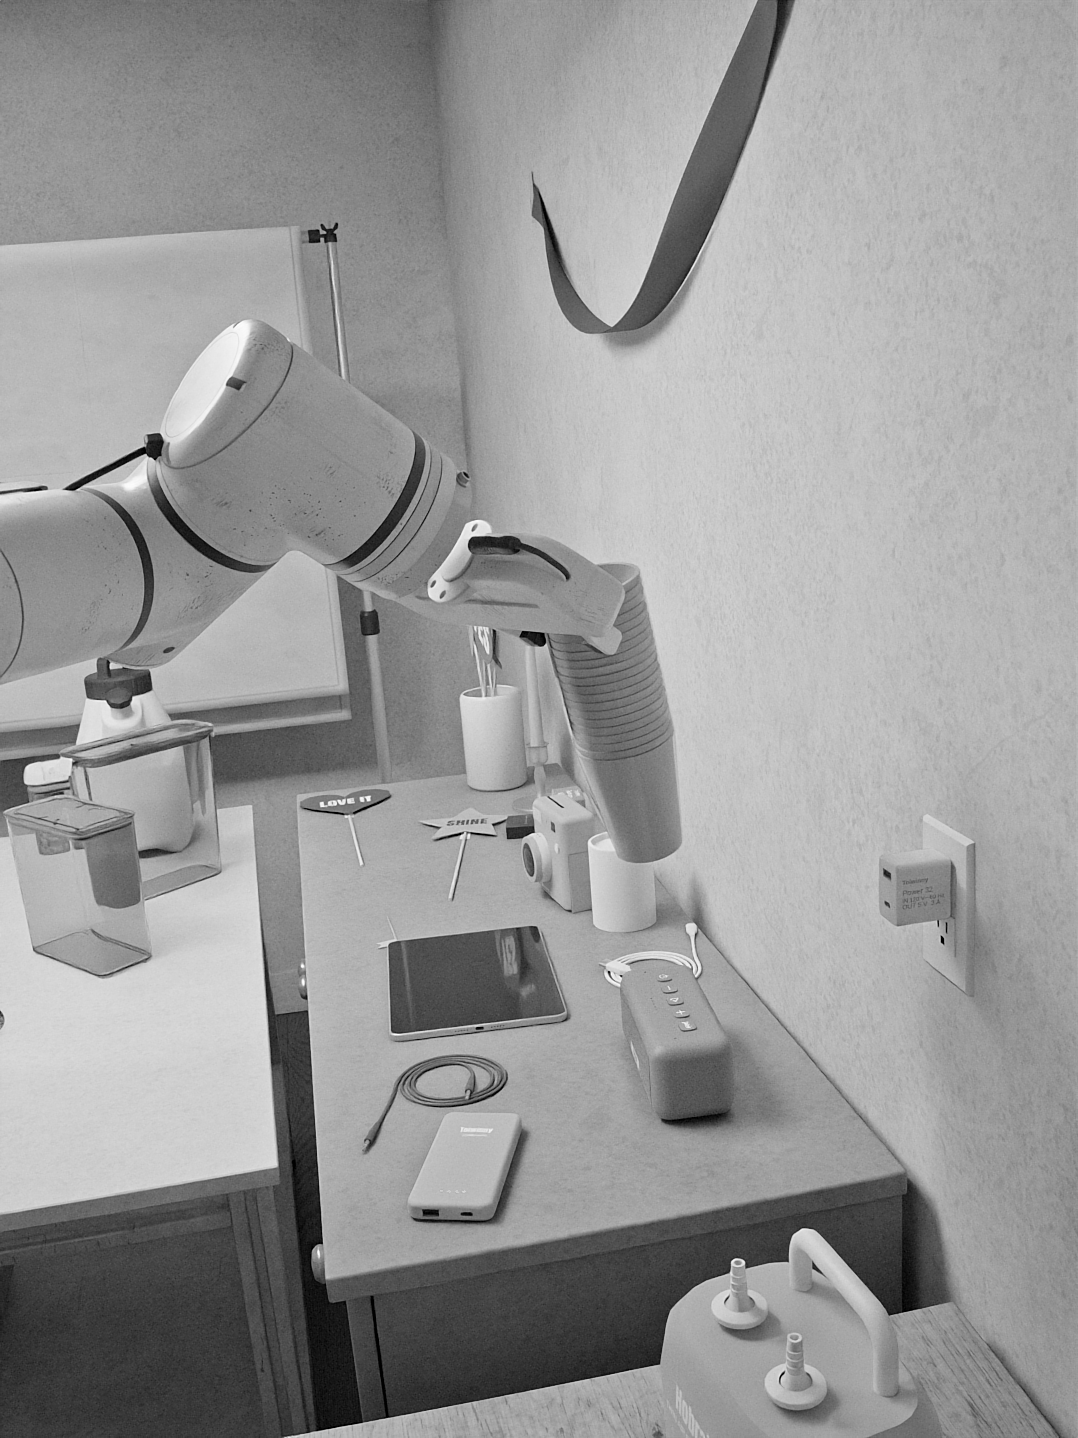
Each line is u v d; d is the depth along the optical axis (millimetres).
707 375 1327
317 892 1744
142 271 2581
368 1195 1043
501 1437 858
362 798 2147
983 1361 889
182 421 743
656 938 1509
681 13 1266
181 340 2626
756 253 1155
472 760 2150
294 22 2841
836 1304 787
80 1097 1403
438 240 3000
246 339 728
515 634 949
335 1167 1087
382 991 1423
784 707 1224
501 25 2122
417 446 793
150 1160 1269
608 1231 978
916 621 940
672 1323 799
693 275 1331
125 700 2105
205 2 2798
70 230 2846
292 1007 3312
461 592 845
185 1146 1291
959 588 873
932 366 871
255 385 716
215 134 2861
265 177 2900
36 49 2755
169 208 2876
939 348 859
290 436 732
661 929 1534
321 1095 1208
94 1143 1307
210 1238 1995
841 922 1146
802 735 1187
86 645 731
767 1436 688
